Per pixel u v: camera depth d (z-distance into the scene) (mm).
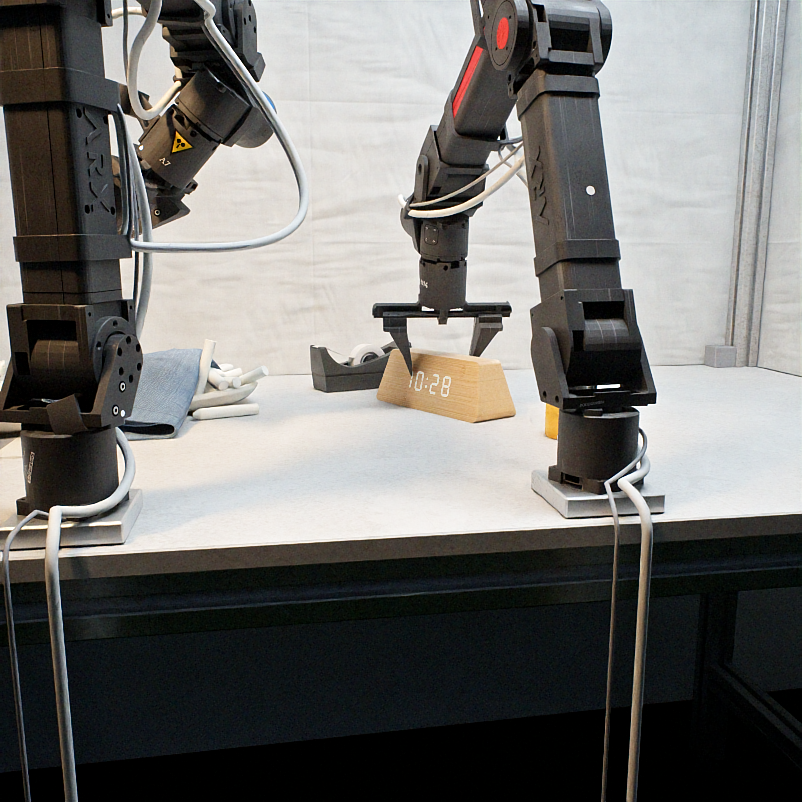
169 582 527
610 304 600
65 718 484
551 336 586
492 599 569
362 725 1594
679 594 594
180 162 735
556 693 1661
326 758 1527
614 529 564
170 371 907
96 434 522
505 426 884
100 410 510
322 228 1245
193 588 530
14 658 476
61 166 496
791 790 1436
